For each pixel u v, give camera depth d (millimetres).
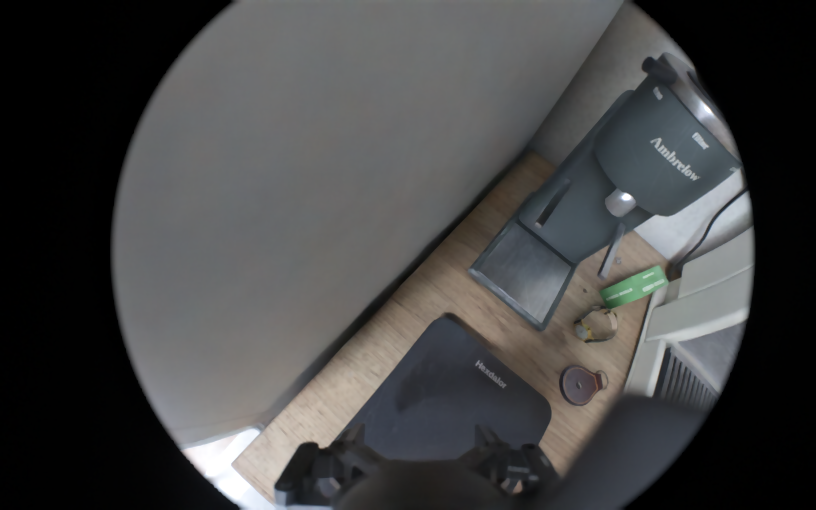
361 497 82
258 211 70
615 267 430
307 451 146
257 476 215
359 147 88
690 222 410
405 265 326
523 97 223
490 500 82
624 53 326
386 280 292
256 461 221
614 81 358
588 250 348
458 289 347
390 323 308
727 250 311
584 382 323
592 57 355
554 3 127
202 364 94
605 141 219
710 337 279
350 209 113
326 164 81
